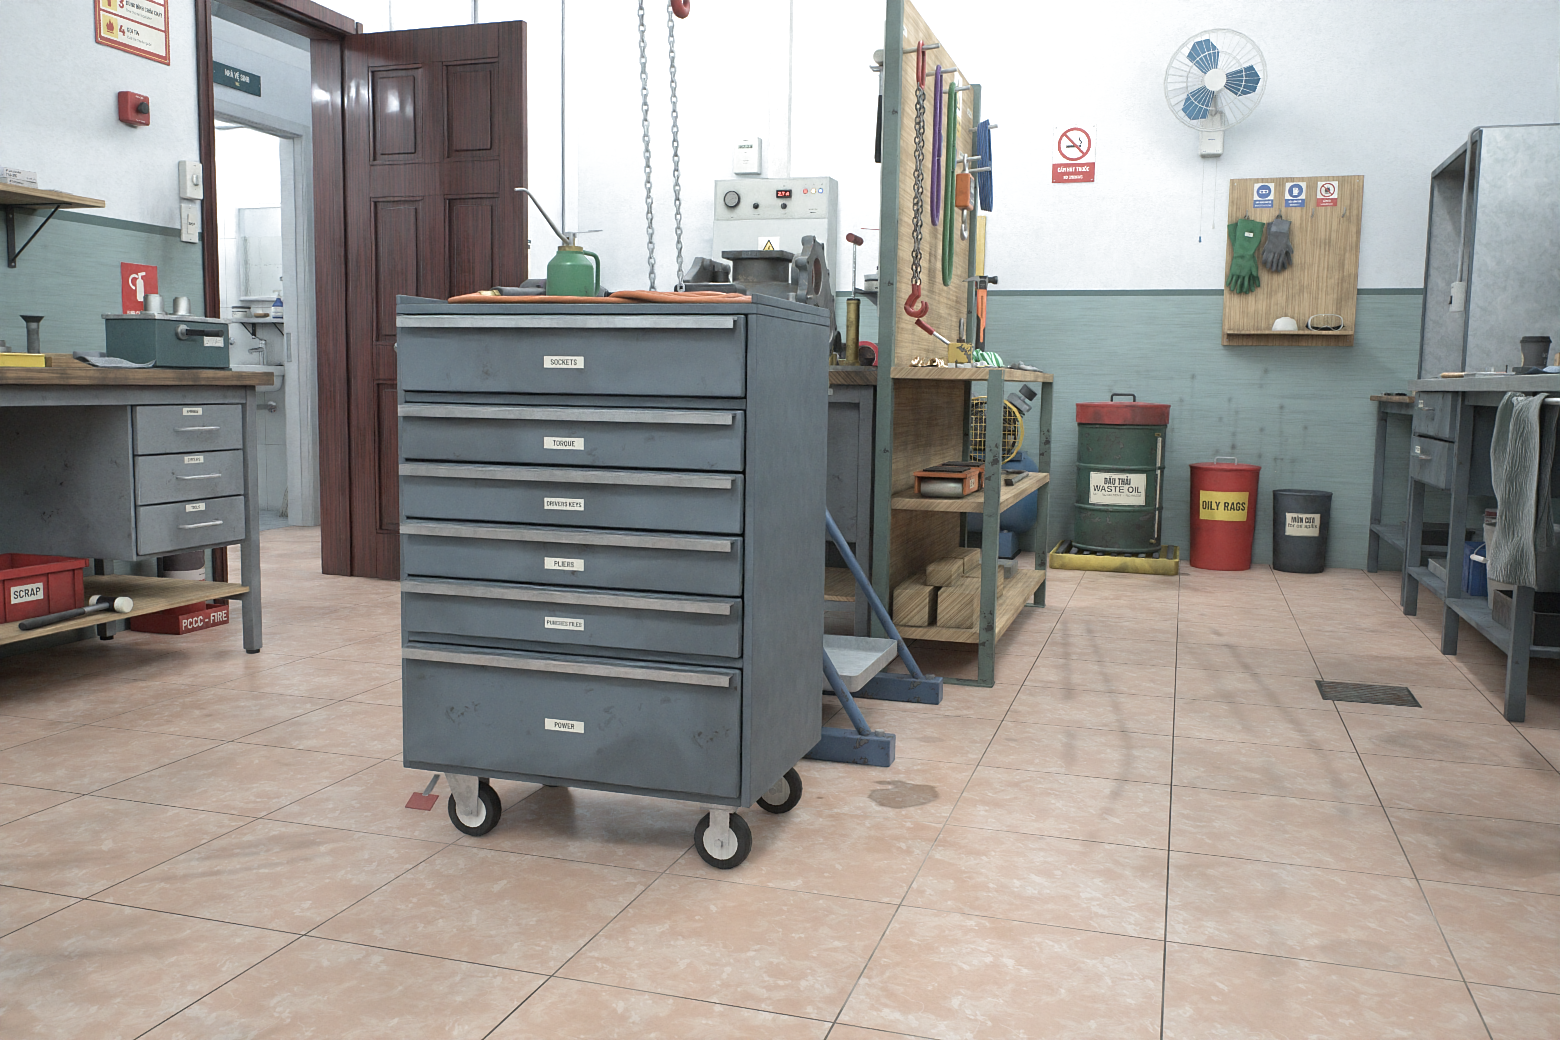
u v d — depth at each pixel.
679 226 2.660
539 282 2.457
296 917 1.961
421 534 2.200
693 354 2.024
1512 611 3.254
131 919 1.944
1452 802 2.604
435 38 4.887
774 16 6.509
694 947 1.880
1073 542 6.056
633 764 2.124
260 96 6.508
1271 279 5.987
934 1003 1.721
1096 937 1.937
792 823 2.416
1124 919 2.004
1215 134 5.948
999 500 3.502
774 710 2.192
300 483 7.018
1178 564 5.711
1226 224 6.037
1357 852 2.313
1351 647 4.169
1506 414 3.033
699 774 2.091
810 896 2.073
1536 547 2.746
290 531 6.788
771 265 3.021
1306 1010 1.719
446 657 2.184
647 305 2.056
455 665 2.205
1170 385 6.181
